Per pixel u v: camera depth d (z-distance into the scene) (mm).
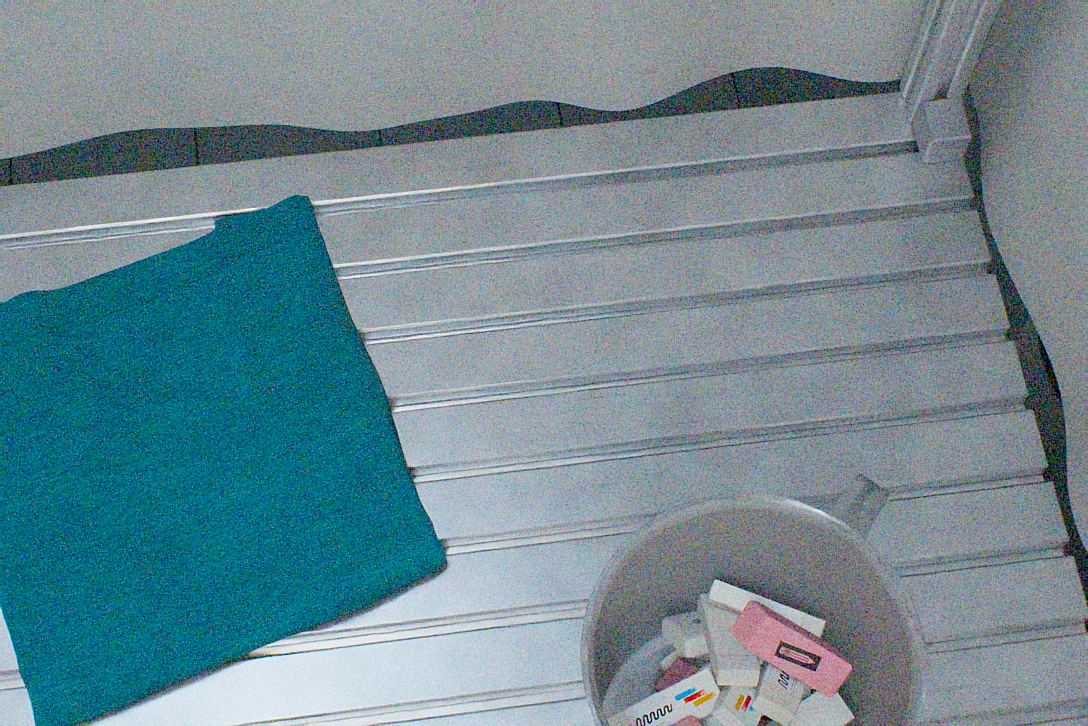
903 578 1031
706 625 946
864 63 1158
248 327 1077
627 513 1045
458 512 1043
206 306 1090
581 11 1077
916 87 1138
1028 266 1086
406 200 1140
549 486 1051
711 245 1122
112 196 1129
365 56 1083
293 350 1065
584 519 1043
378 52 1081
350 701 994
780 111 1165
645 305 1111
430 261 1120
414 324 1095
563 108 2033
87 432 1050
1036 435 1071
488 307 1100
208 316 1087
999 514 1049
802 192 1139
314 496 1028
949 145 1133
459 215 1128
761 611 920
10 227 1118
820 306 1105
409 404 1085
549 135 1154
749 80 2053
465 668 1004
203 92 1117
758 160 1155
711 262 1117
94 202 1127
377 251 1115
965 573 1033
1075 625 1034
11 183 1977
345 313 1086
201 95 1120
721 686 941
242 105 1133
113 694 980
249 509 1034
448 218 1126
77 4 1028
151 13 1042
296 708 992
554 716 993
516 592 1023
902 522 1046
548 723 991
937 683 1005
